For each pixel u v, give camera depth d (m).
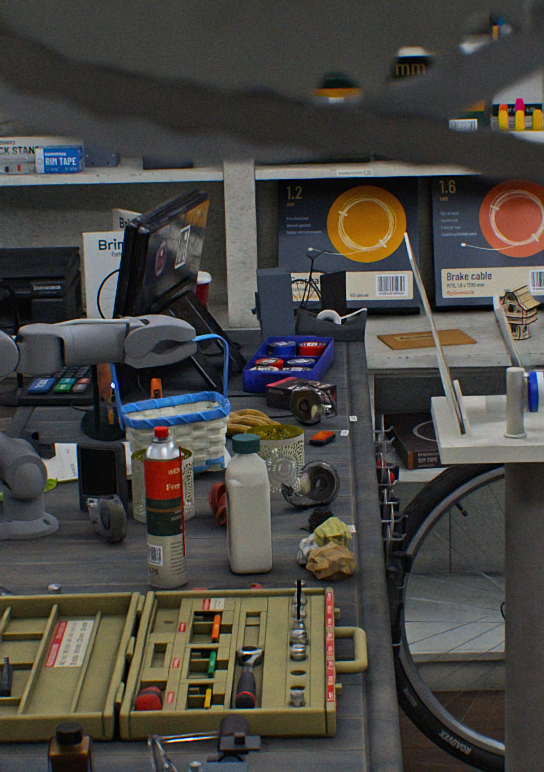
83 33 0.341
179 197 4.363
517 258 5.172
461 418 3.093
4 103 0.352
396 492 5.474
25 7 0.340
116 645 2.918
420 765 4.634
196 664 2.816
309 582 3.167
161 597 3.028
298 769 2.536
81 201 5.293
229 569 3.232
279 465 3.554
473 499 5.478
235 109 0.343
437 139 0.342
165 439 3.130
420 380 5.400
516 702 3.260
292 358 4.363
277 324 4.571
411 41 0.341
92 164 5.114
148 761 2.569
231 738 2.142
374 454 3.834
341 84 5.125
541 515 3.180
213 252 5.322
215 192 5.284
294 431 3.965
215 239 5.314
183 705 2.655
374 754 2.573
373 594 3.109
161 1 0.340
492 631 5.117
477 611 5.251
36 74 0.341
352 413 4.083
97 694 2.754
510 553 3.209
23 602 3.032
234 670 2.782
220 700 2.692
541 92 5.143
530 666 3.237
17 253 5.086
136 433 3.632
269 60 0.342
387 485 3.699
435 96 0.351
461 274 5.166
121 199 5.291
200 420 3.640
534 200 5.190
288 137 0.343
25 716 2.618
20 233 5.315
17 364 3.363
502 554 5.514
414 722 4.521
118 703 2.642
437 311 5.210
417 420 5.151
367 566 3.228
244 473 3.163
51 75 0.341
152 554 3.148
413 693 4.512
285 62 0.342
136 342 3.388
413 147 0.342
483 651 4.994
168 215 4.219
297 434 3.944
